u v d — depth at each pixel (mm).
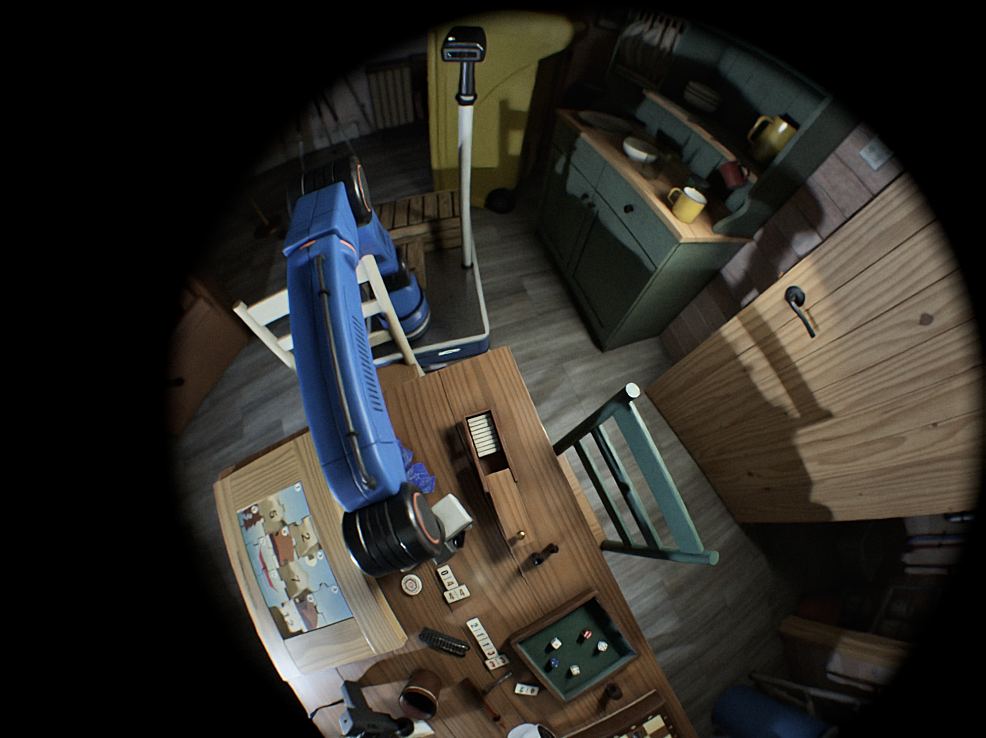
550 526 581
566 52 1099
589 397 1494
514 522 530
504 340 1467
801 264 589
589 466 766
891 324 454
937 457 446
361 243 411
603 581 573
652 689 515
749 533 1519
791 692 1011
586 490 1366
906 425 515
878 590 1430
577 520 597
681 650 1235
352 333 239
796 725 700
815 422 809
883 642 738
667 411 1503
